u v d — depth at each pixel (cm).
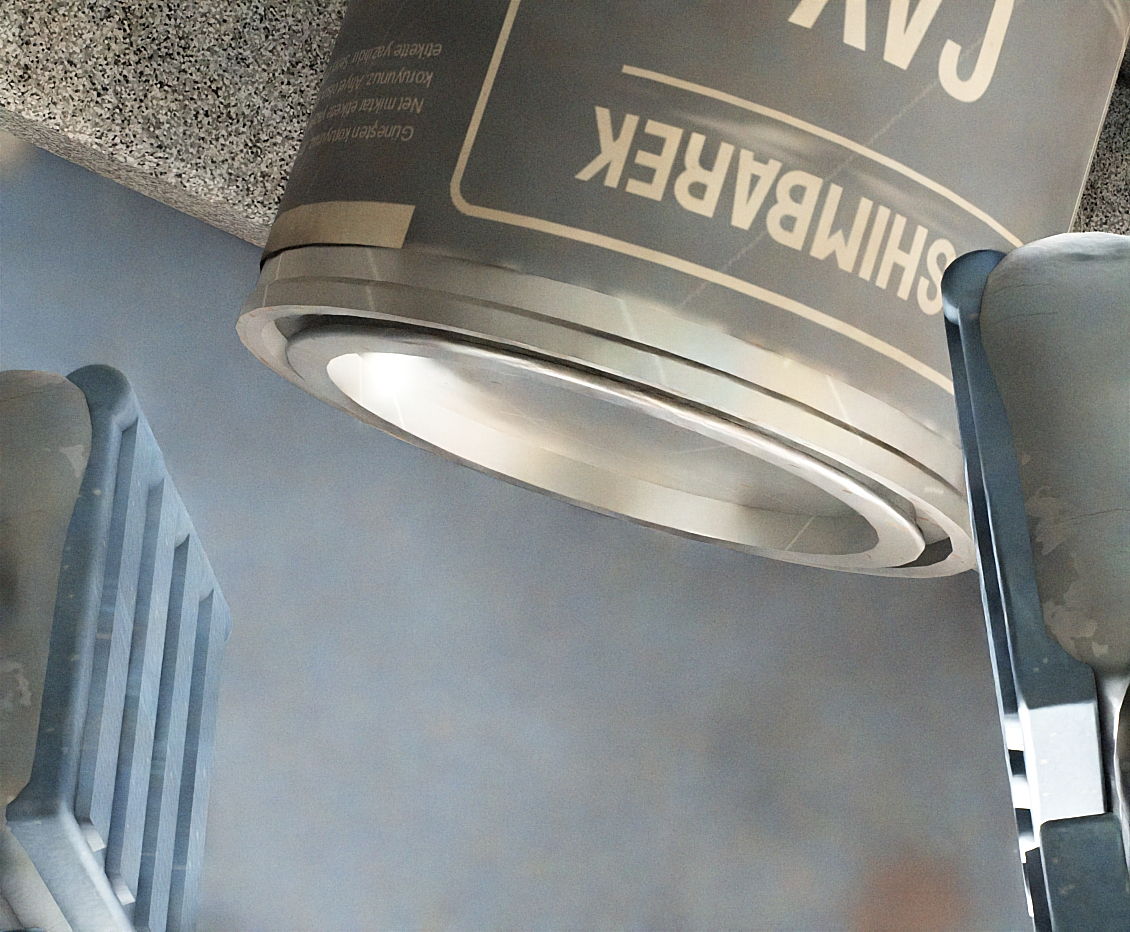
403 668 52.0
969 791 58.1
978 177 37.8
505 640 53.0
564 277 36.2
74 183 48.9
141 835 16.2
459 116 37.3
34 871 15.7
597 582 53.9
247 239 49.8
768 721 55.8
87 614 16.0
